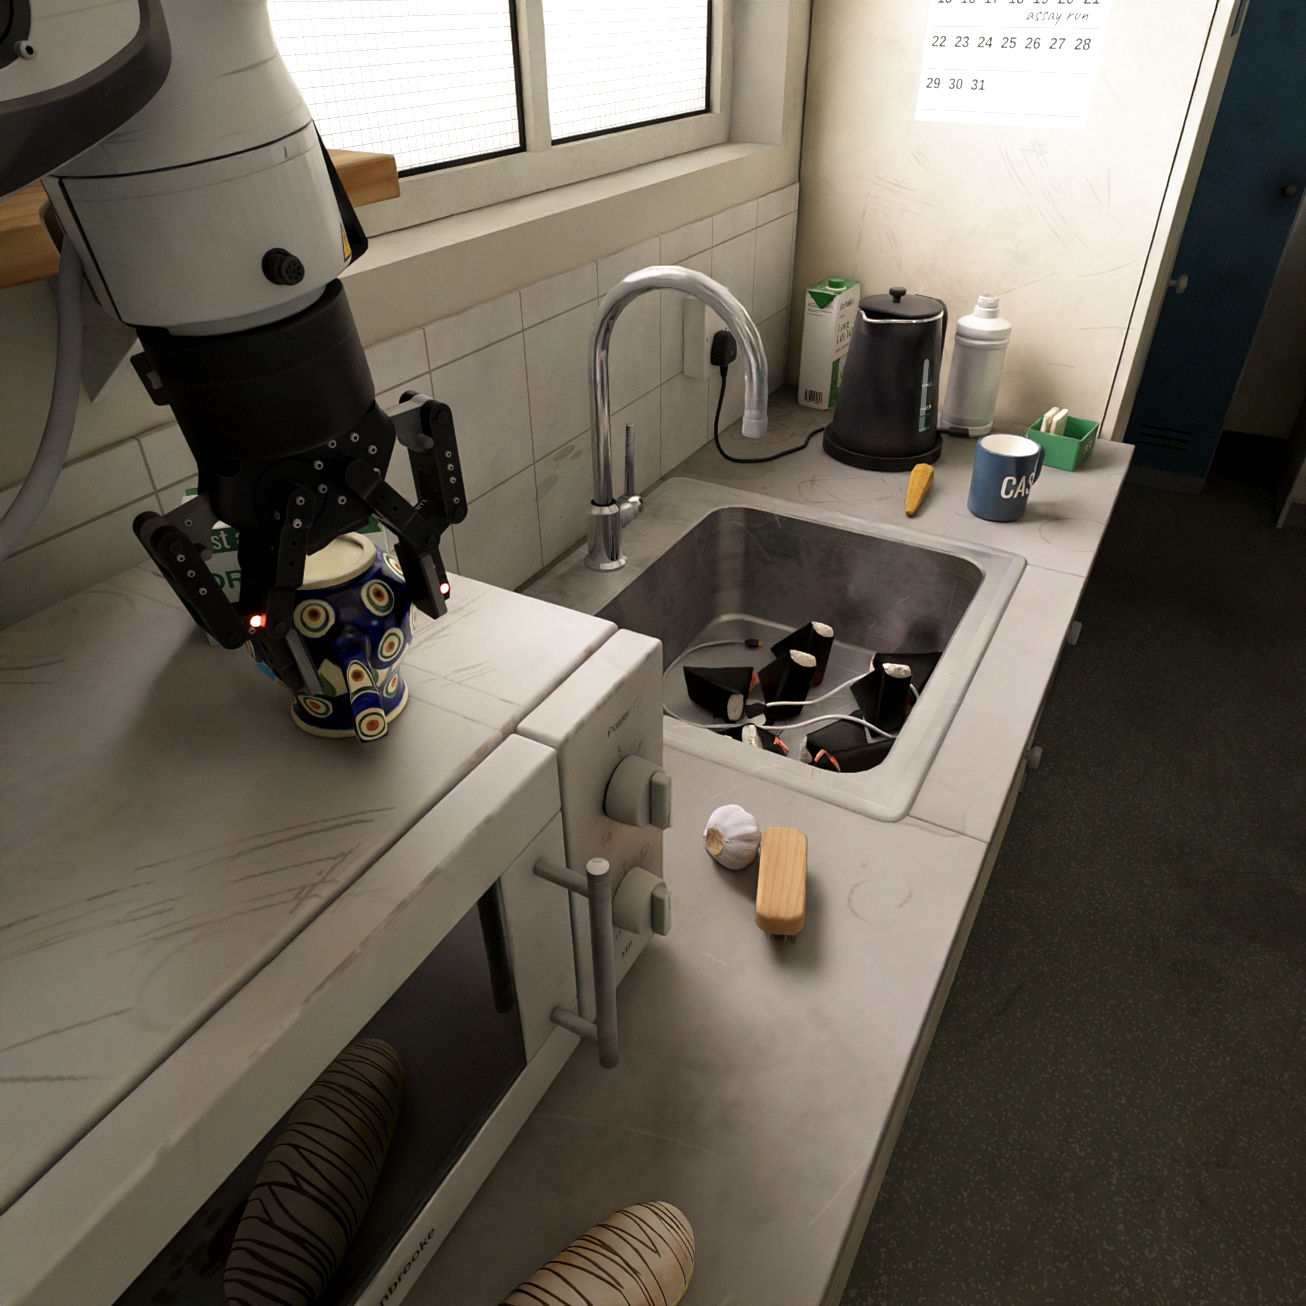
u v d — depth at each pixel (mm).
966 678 983
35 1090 335
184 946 385
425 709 512
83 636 570
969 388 1469
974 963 1787
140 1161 317
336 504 405
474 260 929
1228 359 3157
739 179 1371
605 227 1109
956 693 962
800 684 1200
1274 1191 1448
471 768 480
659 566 1209
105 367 606
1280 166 2844
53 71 228
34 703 517
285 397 344
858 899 750
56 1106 330
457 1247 543
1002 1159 1488
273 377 338
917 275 1536
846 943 715
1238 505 3365
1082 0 1261
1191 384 3246
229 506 371
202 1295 371
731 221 1364
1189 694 2466
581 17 1133
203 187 292
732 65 1434
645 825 567
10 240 371
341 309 353
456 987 481
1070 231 1402
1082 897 1916
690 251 1282
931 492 1355
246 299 315
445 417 424
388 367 854
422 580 459
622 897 608
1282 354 3472
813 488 1366
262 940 388
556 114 1142
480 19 993
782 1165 581
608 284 1130
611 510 1130
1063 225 1402
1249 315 3068
